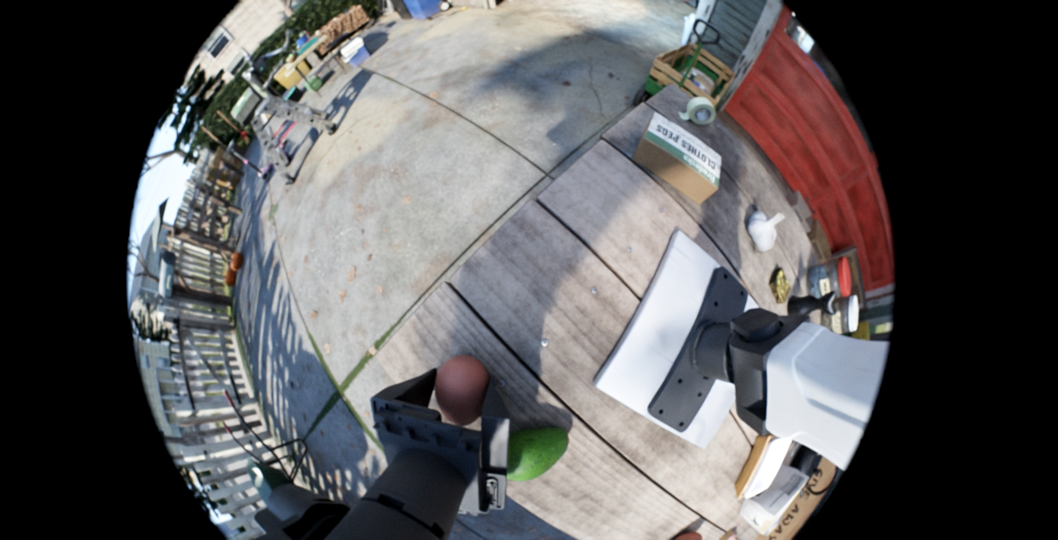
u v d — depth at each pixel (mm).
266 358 1194
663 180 270
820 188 588
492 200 1165
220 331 1079
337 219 1282
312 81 1648
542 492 217
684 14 1621
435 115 1339
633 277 254
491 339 260
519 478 176
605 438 226
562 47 1389
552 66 1337
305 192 1400
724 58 687
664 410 197
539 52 1392
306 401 1091
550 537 797
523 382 248
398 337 271
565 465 223
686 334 218
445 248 1148
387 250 1187
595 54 1342
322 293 1200
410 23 1916
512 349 257
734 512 138
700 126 280
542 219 277
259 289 1317
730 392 194
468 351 260
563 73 1310
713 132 276
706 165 215
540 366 249
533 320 258
